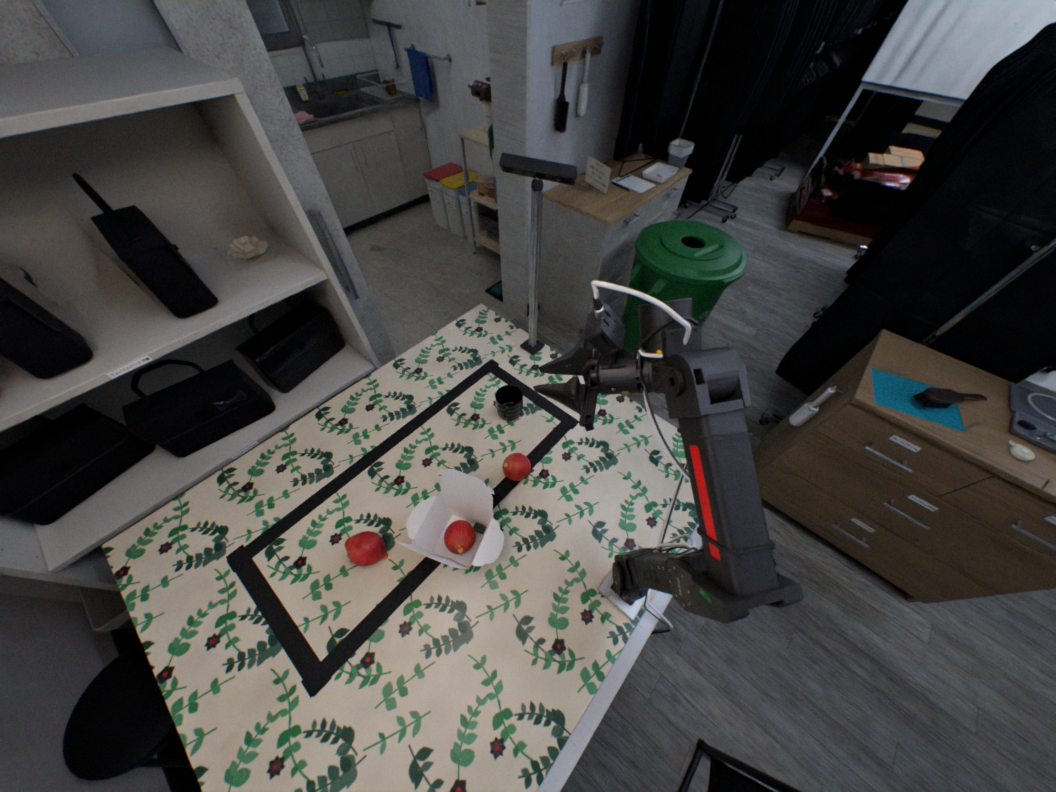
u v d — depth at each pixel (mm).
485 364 1131
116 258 832
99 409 963
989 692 1365
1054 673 1405
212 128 804
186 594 733
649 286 1901
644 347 437
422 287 2767
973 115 1737
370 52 2982
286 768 588
